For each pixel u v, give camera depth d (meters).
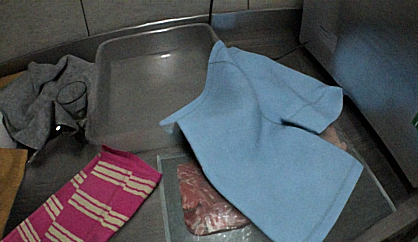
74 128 0.472
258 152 0.423
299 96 0.517
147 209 0.375
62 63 0.555
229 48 0.646
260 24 0.684
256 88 0.550
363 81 0.448
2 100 0.463
